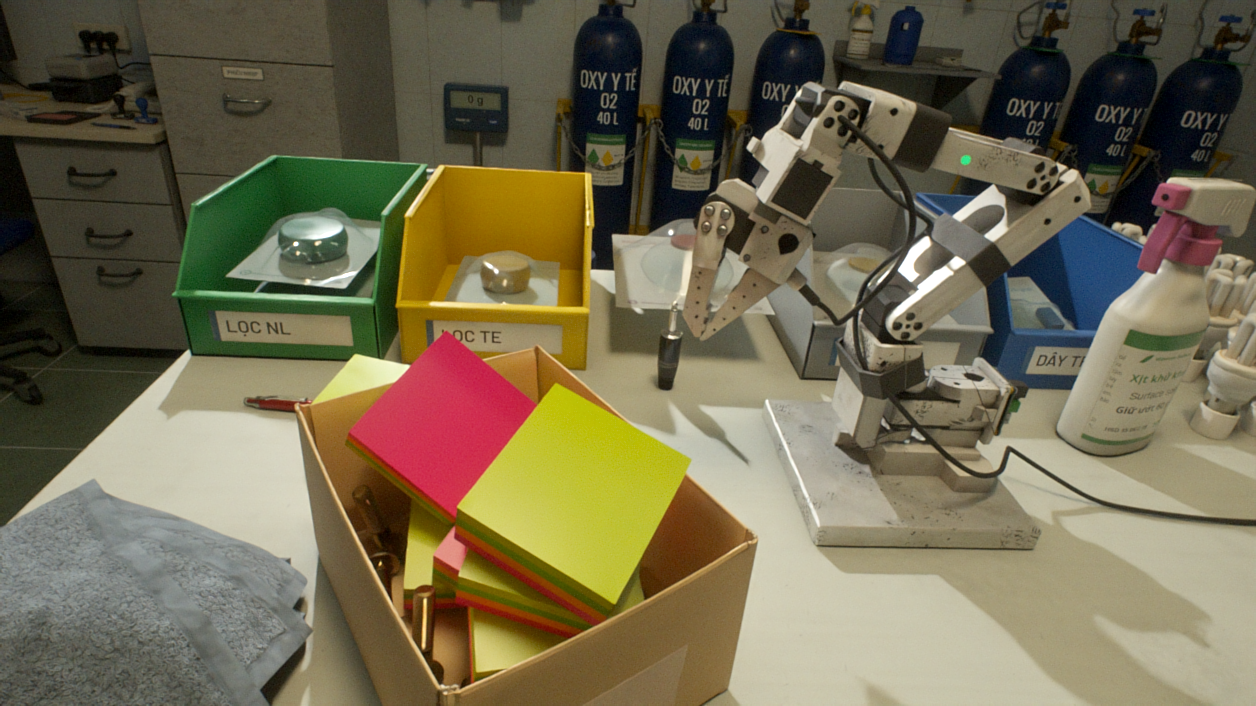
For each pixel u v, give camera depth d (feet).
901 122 1.296
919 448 1.706
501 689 0.854
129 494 1.565
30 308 8.388
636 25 7.924
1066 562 1.577
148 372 7.347
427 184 2.411
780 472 1.795
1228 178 8.575
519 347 2.128
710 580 1.027
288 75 6.122
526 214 2.740
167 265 6.982
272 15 5.900
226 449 1.726
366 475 1.433
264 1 5.849
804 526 1.623
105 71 7.314
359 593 1.082
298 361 2.113
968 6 7.969
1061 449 1.975
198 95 6.168
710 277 1.473
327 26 5.958
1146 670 1.334
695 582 1.004
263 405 1.869
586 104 7.499
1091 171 8.035
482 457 1.311
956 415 1.668
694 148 7.695
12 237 6.546
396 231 2.246
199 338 2.072
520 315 2.080
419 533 1.309
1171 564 1.595
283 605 1.229
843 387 1.709
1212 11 8.098
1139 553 1.620
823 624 1.378
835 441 1.811
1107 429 1.907
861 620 1.393
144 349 7.546
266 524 1.513
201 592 1.146
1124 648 1.377
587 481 1.027
